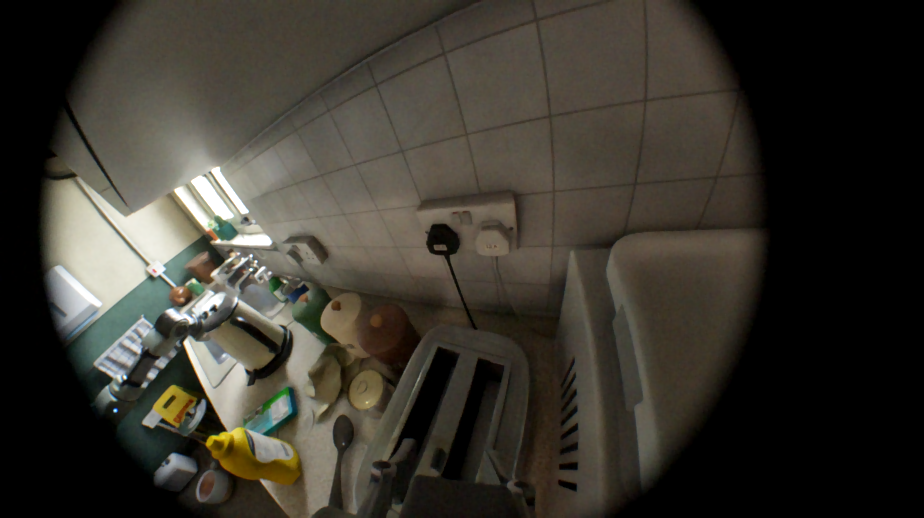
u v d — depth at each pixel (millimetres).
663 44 121
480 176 285
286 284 741
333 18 121
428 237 317
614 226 242
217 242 1153
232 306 477
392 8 138
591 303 163
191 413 836
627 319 83
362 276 609
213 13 65
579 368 158
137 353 872
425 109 258
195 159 304
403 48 221
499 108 224
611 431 89
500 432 162
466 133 257
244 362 479
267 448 276
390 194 371
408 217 388
